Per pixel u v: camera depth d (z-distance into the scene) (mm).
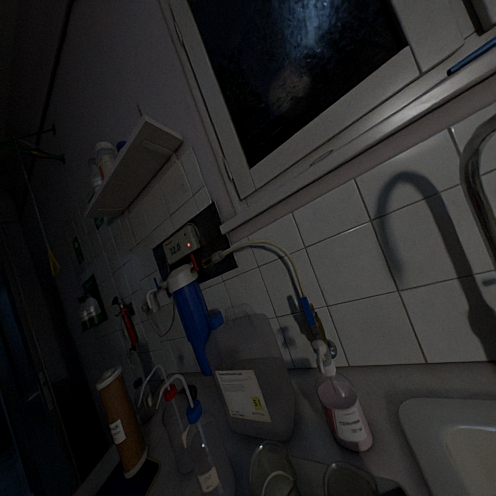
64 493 1110
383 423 316
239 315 596
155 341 891
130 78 705
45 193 1410
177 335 789
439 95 289
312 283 459
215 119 587
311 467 282
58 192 1268
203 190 594
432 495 225
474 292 318
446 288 336
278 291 511
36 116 1264
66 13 845
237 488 335
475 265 313
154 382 959
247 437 411
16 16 978
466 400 283
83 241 1156
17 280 1046
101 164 669
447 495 218
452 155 307
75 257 1270
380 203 366
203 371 563
